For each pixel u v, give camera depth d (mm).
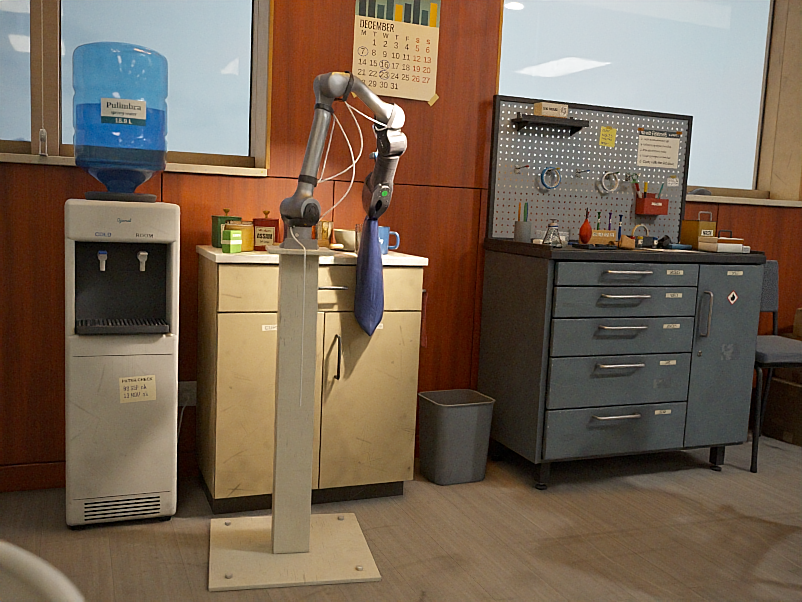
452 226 3092
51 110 2594
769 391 3704
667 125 3348
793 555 2391
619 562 2287
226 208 2626
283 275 2118
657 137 3334
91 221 2223
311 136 2147
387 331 2571
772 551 2413
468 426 2844
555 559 2287
